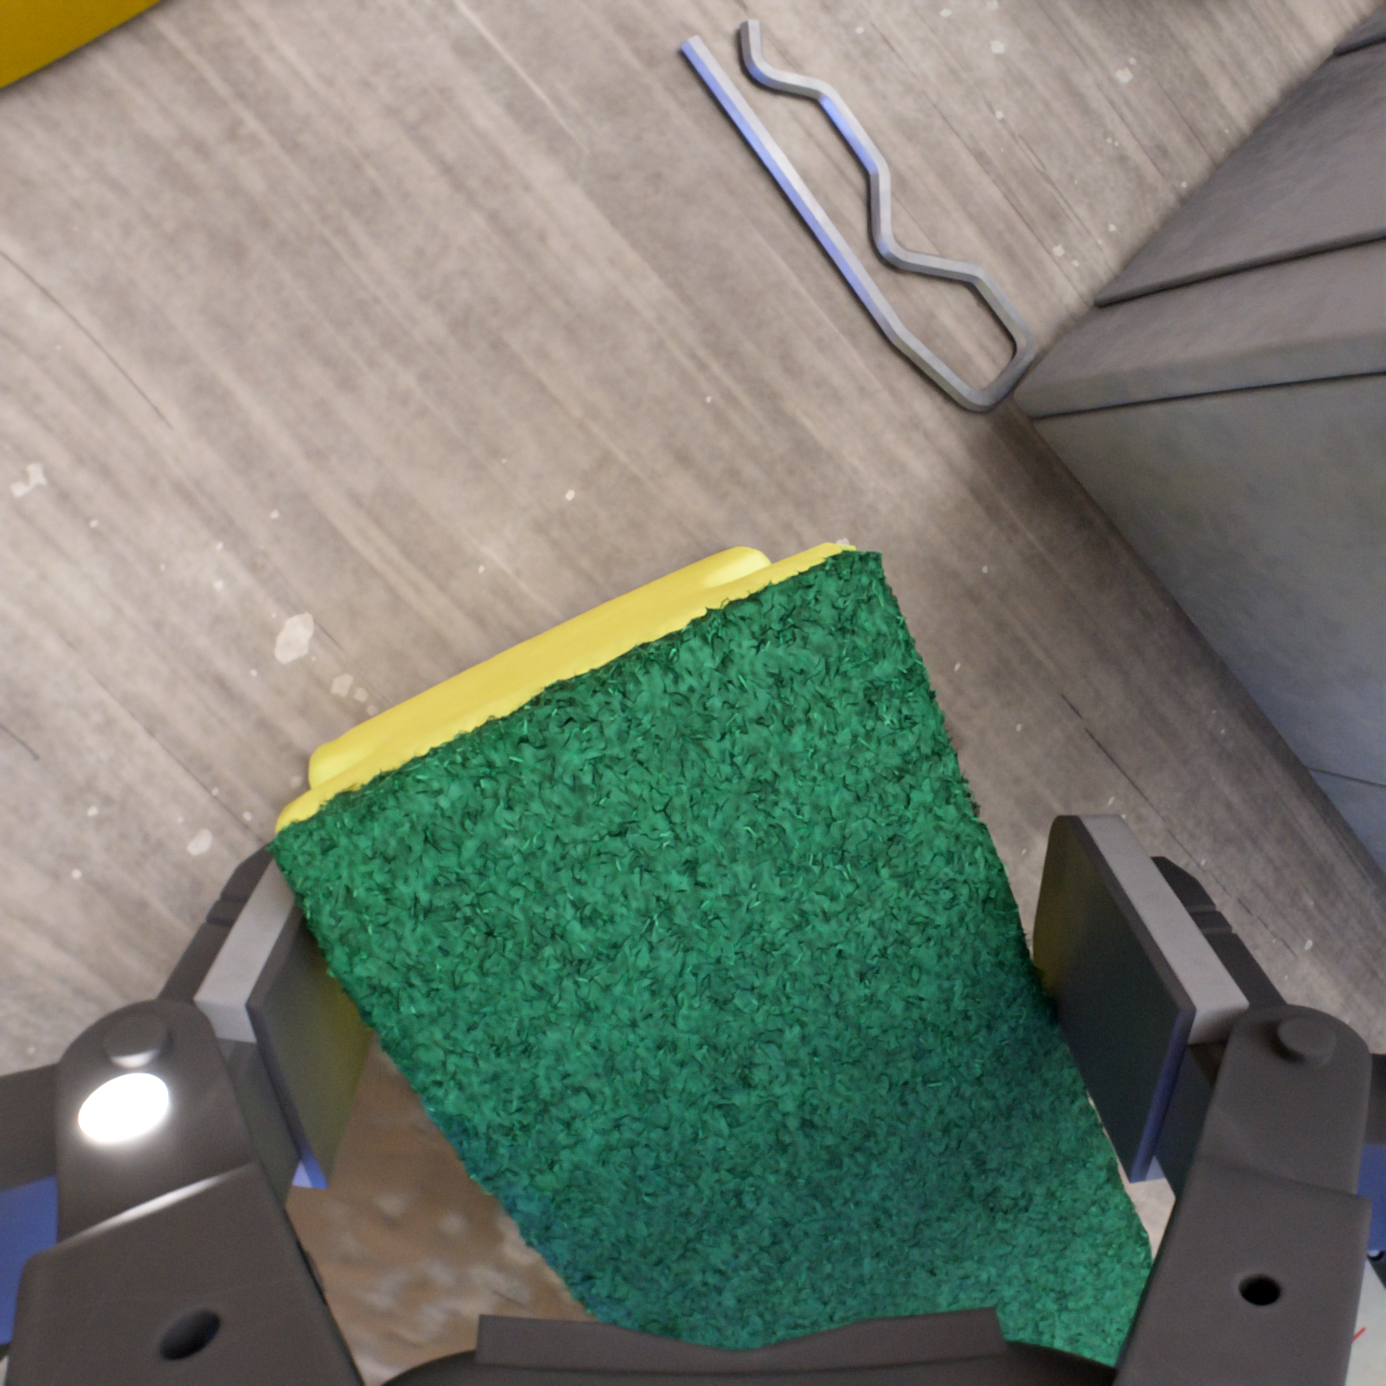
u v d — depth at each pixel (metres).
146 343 0.089
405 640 0.111
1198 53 0.164
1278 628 0.145
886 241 0.135
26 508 0.084
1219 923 0.105
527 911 0.082
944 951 0.105
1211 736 0.178
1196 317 0.117
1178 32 0.161
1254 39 0.170
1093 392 0.127
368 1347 0.109
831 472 0.138
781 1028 0.096
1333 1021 0.083
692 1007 0.091
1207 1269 0.052
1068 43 0.150
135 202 0.086
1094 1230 0.120
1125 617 0.166
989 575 0.152
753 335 0.130
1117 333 0.131
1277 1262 0.053
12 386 0.082
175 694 0.096
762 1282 0.097
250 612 0.100
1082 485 0.149
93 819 0.090
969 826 0.105
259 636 0.101
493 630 0.117
